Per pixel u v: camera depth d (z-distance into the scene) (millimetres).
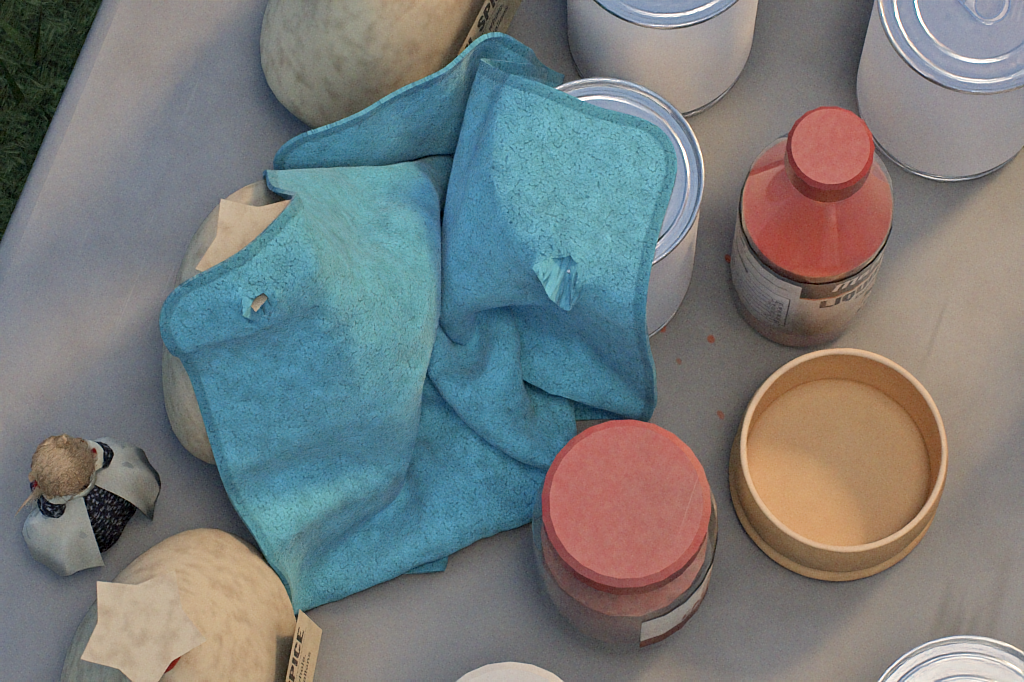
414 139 1243
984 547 1249
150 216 1298
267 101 1311
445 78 1219
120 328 1285
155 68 1316
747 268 1212
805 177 1118
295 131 1306
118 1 1326
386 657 1243
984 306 1277
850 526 1240
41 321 1286
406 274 1177
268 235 1114
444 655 1243
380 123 1223
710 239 1288
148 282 1290
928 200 1290
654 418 1267
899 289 1280
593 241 1168
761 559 1250
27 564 1258
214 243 1127
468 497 1235
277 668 1169
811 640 1240
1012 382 1267
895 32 1196
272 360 1152
